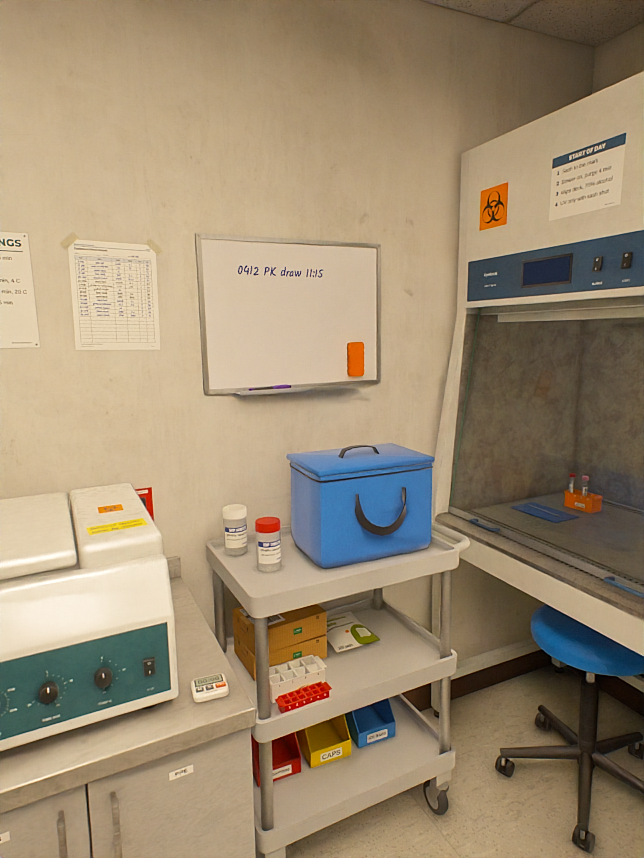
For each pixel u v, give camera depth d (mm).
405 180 1843
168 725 1046
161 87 1491
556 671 2423
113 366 1536
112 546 1051
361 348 1825
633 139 1349
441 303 1974
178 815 1079
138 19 1448
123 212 1493
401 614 1866
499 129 1974
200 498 1695
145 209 1515
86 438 1532
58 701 978
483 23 1885
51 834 980
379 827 1690
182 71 1508
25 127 1376
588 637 1656
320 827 1484
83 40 1403
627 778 1727
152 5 1457
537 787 1829
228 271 1625
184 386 1626
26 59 1359
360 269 1808
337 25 1673
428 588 2135
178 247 1565
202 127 1549
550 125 1553
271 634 1570
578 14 1869
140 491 1608
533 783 1844
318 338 1779
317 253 1736
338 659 1660
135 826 1044
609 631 1401
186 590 1586
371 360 1874
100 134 1445
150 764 1039
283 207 1678
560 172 1535
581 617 1473
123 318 1528
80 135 1427
